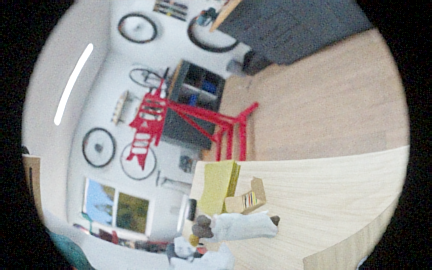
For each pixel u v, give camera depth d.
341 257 0.116
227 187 0.407
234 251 0.331
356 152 0.823
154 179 2.939
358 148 0.814
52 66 0.905
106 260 0.385
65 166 2.020
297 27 1.080
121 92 2.756
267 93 1.940
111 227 2.483
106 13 1.579
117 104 2.662
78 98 2.097
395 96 0.500
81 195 2.244
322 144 1.121
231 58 2.494
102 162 2.546
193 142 2.718
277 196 0.291
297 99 1.481
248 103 2.263
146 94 1.444
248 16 1.134
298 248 0.202
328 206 0.190
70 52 1.208
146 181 2.869
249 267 0.270
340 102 1.028
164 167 3.050
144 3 1.580
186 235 0.585
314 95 1.295
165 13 1.737
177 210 2.788
